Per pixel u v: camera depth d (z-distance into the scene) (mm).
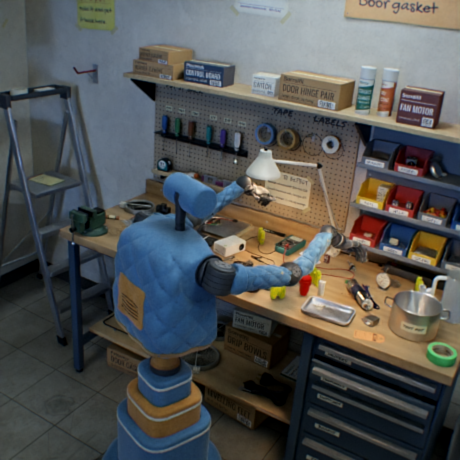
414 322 2276
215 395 3179
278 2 2791
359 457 2509
